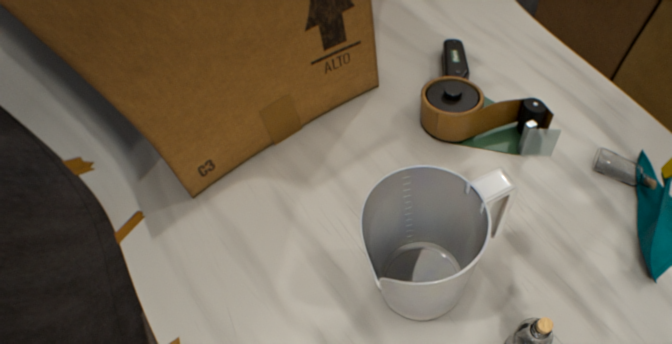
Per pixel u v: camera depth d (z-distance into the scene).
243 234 0.518
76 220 1.516
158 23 0.342
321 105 0.546
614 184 0.540
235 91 0.420
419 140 0.556
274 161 0.548
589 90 0.597
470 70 0.599
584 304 0.493
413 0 0.660
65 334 1.379
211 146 0.475
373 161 0.546
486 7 0.655
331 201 0.530
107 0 0.330
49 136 0.566
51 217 1.517
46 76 0.590
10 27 0.603
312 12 0.396
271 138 0.540
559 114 0.574
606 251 0.512
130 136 0.574
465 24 0.642
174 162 0.448
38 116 0.573
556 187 0.536
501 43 0.626
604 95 0.595
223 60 0.378
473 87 0.520
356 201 0.530
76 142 0.567
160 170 0.554
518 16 0.649
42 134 0.566
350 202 0.530
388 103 0.575
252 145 0.527
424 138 0.557
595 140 0.562
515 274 0.503
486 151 0.551
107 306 1.409
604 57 1.584
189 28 0.350
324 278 0.502
